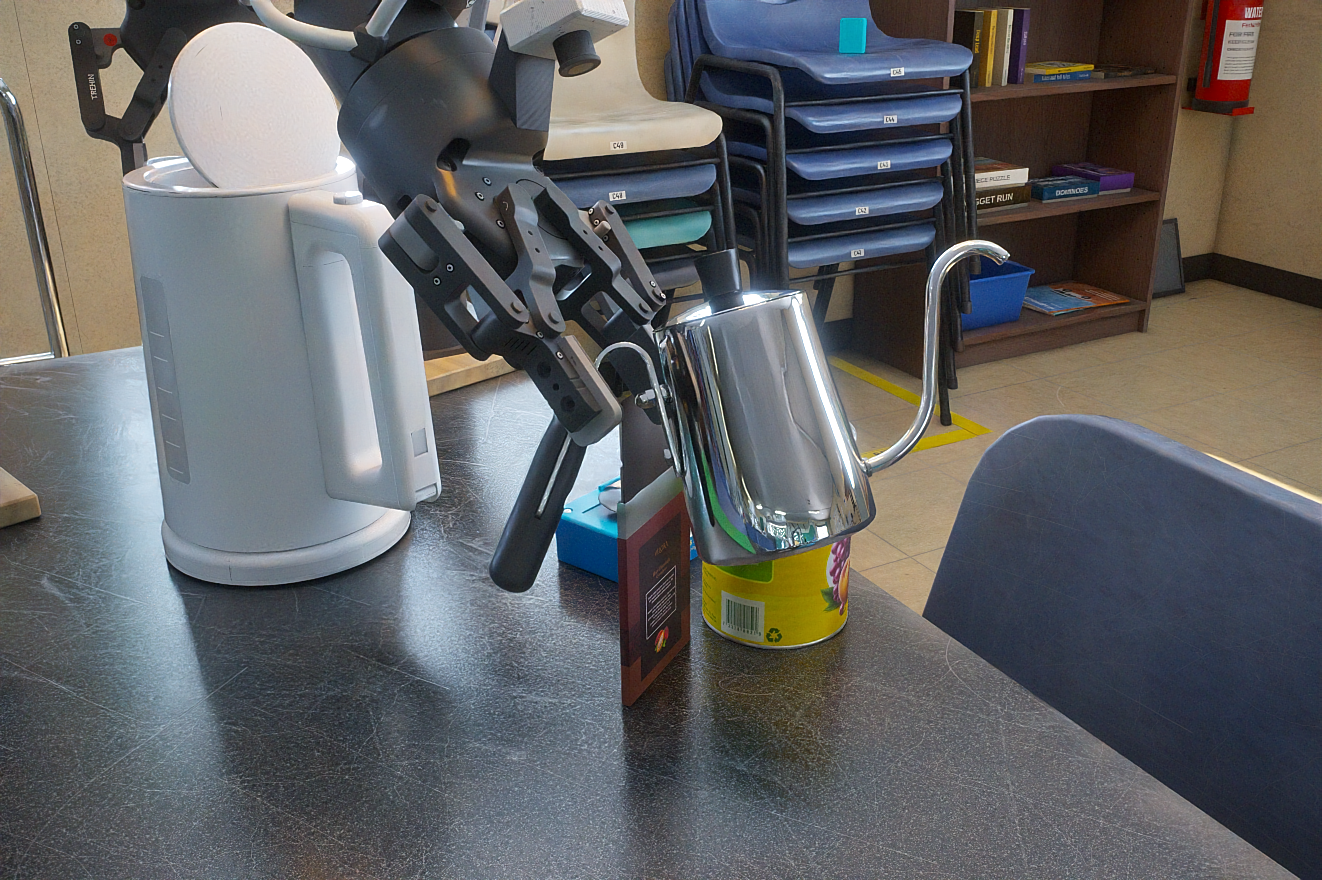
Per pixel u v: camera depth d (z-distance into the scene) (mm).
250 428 656
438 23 504
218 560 680
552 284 476
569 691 588
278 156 644
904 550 2307
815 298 3299
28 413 934
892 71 2433
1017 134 3415
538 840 493
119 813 510
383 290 603
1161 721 637
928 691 585
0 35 2234
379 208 606
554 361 460
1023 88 3031
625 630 561
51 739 557
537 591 677
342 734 559
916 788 520
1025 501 689
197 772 535
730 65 2507
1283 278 3792
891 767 533
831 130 2430
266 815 508
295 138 651
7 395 971
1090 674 666
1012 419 2907
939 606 724
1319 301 3702
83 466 841
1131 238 3475
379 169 492
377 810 510
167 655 621
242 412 652
